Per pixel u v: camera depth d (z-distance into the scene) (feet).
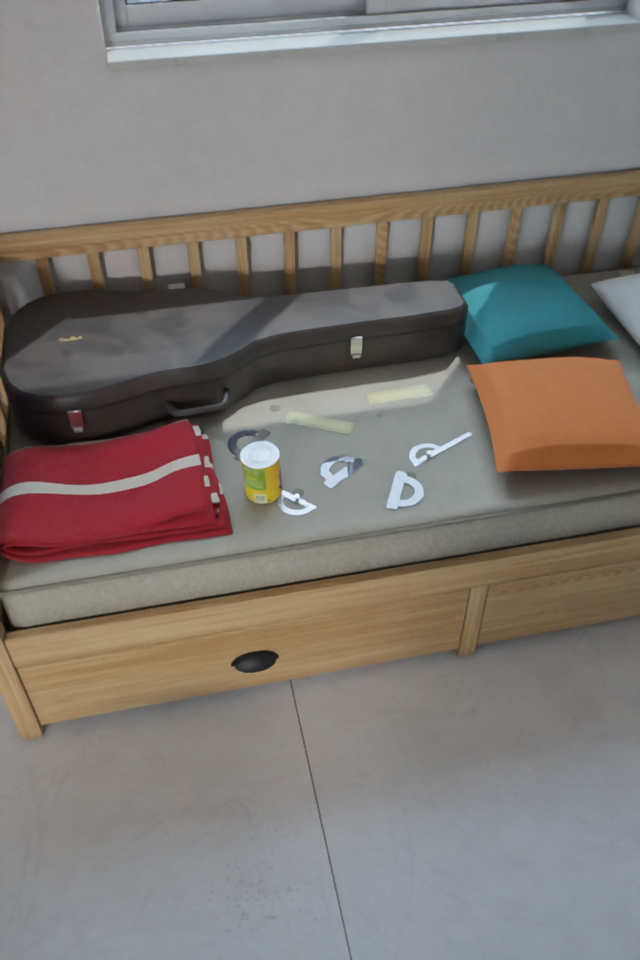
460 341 6.781
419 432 6.195
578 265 7.925
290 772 5.903
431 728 6.139
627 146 7.195
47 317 6.475
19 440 6.145
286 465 5.951
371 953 5.089
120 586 5.357
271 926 5.197
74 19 5.706
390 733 6.112
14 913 5.254
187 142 6.414
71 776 5.887
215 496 5.573
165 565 5.351
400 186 7.015
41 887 5.363
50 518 5.390
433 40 6.221
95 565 5.315
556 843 5.550
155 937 5.155
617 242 7.840
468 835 5.589
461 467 5.932
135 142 6.335
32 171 6.324
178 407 6.209
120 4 6.004
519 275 7.065
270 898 5.313
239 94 6.255
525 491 5.763
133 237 6.708
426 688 6.373
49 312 6.523
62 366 6.037
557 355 6.856
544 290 6.895
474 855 5.497
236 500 5.710
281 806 5.732
